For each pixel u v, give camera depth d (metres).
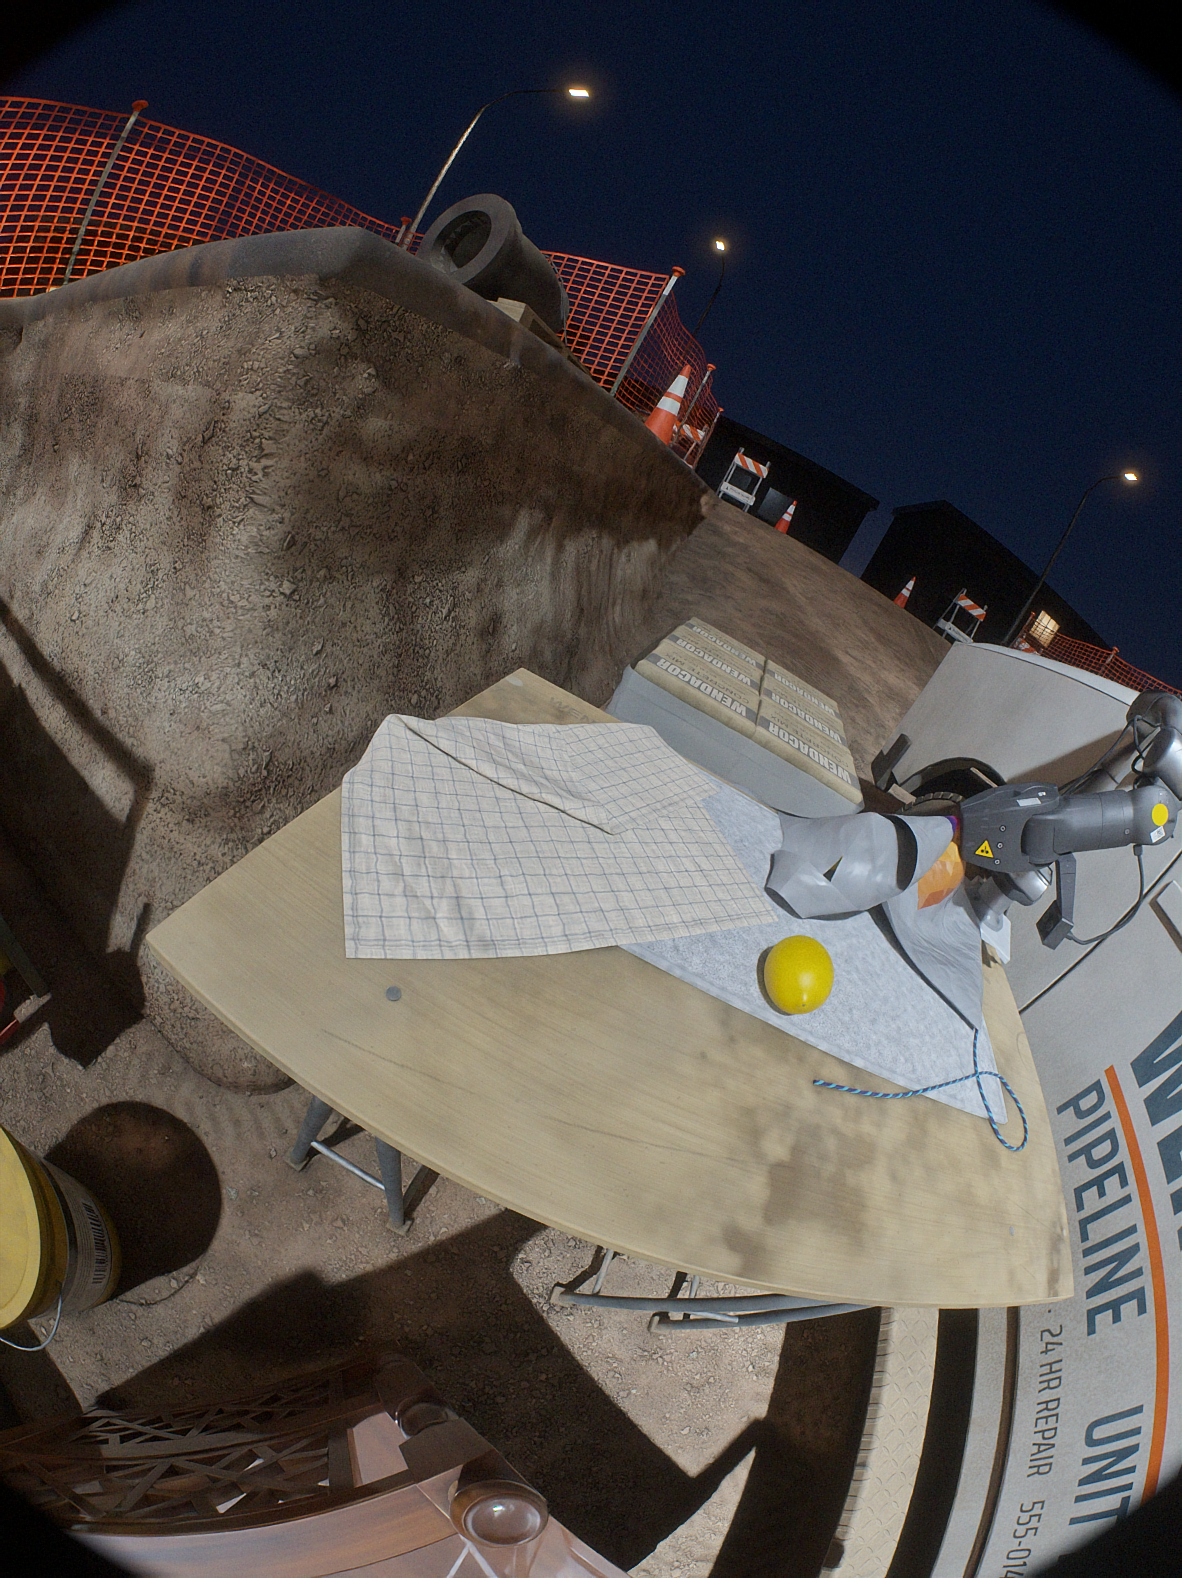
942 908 0.540
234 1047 0.726
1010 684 1.216
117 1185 0.458
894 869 0.479
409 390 0.778
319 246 0.440
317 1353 0.409
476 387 0.950
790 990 0.327
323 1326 0.455
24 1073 0.477
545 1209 0.197
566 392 1.339
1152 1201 0.230
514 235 0.999
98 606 0.723
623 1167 0.228
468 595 1.358
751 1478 0.322
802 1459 0.353
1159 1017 0.396
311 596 0.826
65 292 0.519
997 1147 0.302
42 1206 0.226
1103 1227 0.274
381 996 0.256
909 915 0.512
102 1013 0.667
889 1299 0.180
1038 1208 0.248
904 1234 0.223
